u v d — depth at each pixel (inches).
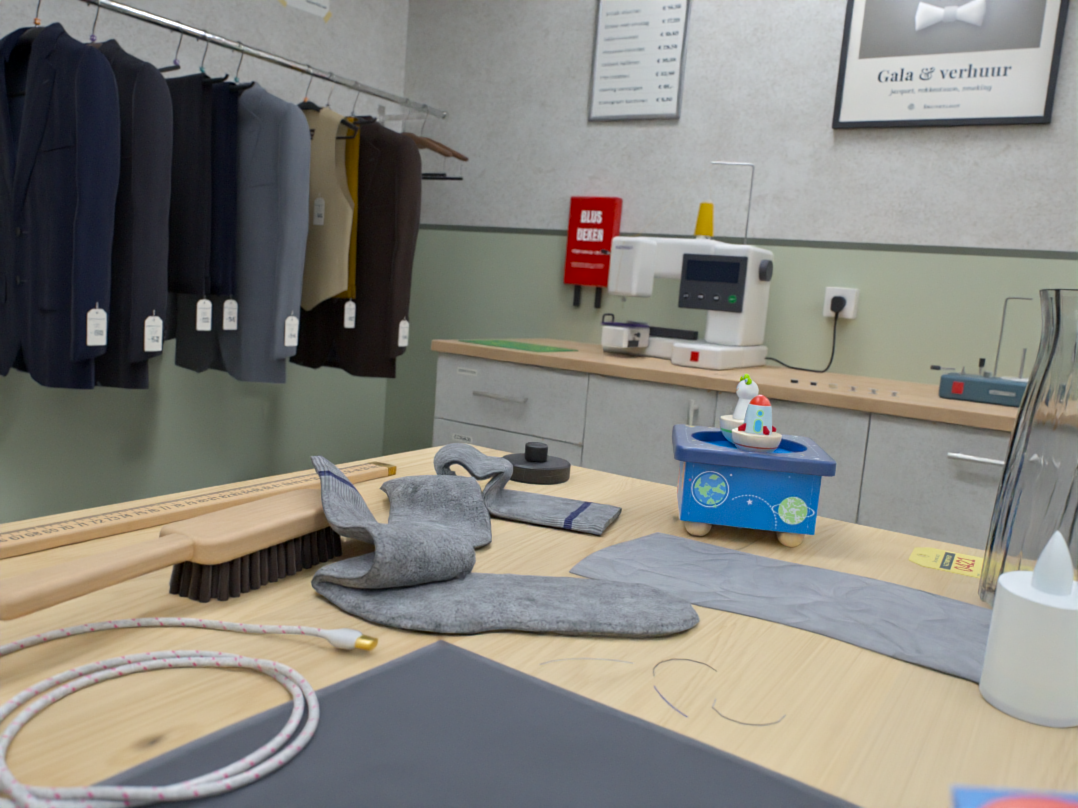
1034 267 87.54
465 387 97.13
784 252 100.78
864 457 74.93
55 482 93.09
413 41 127.60
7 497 89.09
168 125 74.51
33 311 75.26
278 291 87.80
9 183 74.77
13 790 11.01
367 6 120.99
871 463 74.49
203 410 107.52
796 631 19.47
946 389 78.19
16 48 75.90
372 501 27.49
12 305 76.88
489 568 22.02
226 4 102.44
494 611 18.23
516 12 117.89
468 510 24.81
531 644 17.59
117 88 71.11
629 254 93.55
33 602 14.69
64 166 71.51
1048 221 86.64
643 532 26.49
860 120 95.09
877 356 96.10
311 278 99.92
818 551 26.00
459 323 126.55
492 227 122.32
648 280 95.92
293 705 14.27
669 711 15.24
